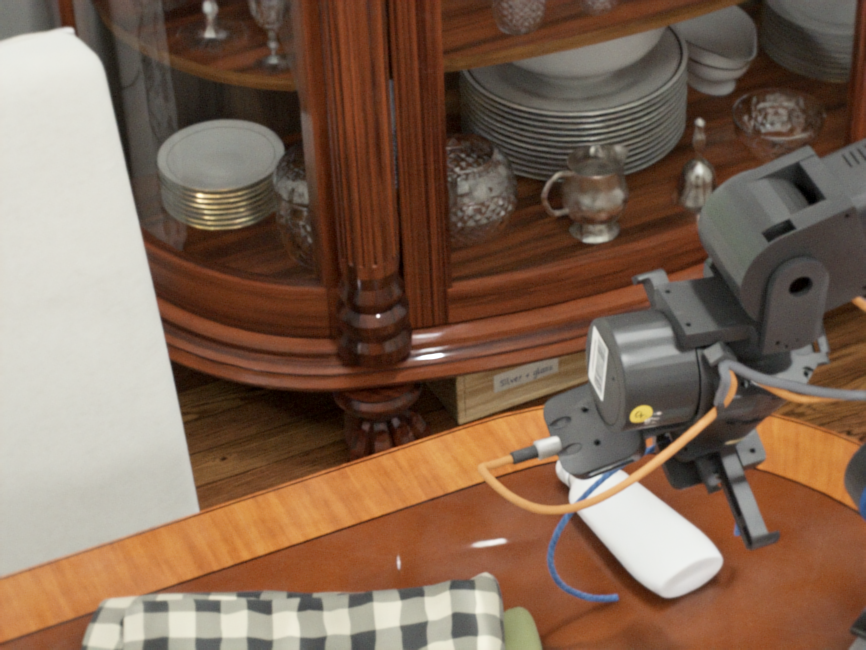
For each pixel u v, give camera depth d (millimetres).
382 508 1606
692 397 1263
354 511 1604
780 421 1661
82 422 1738
